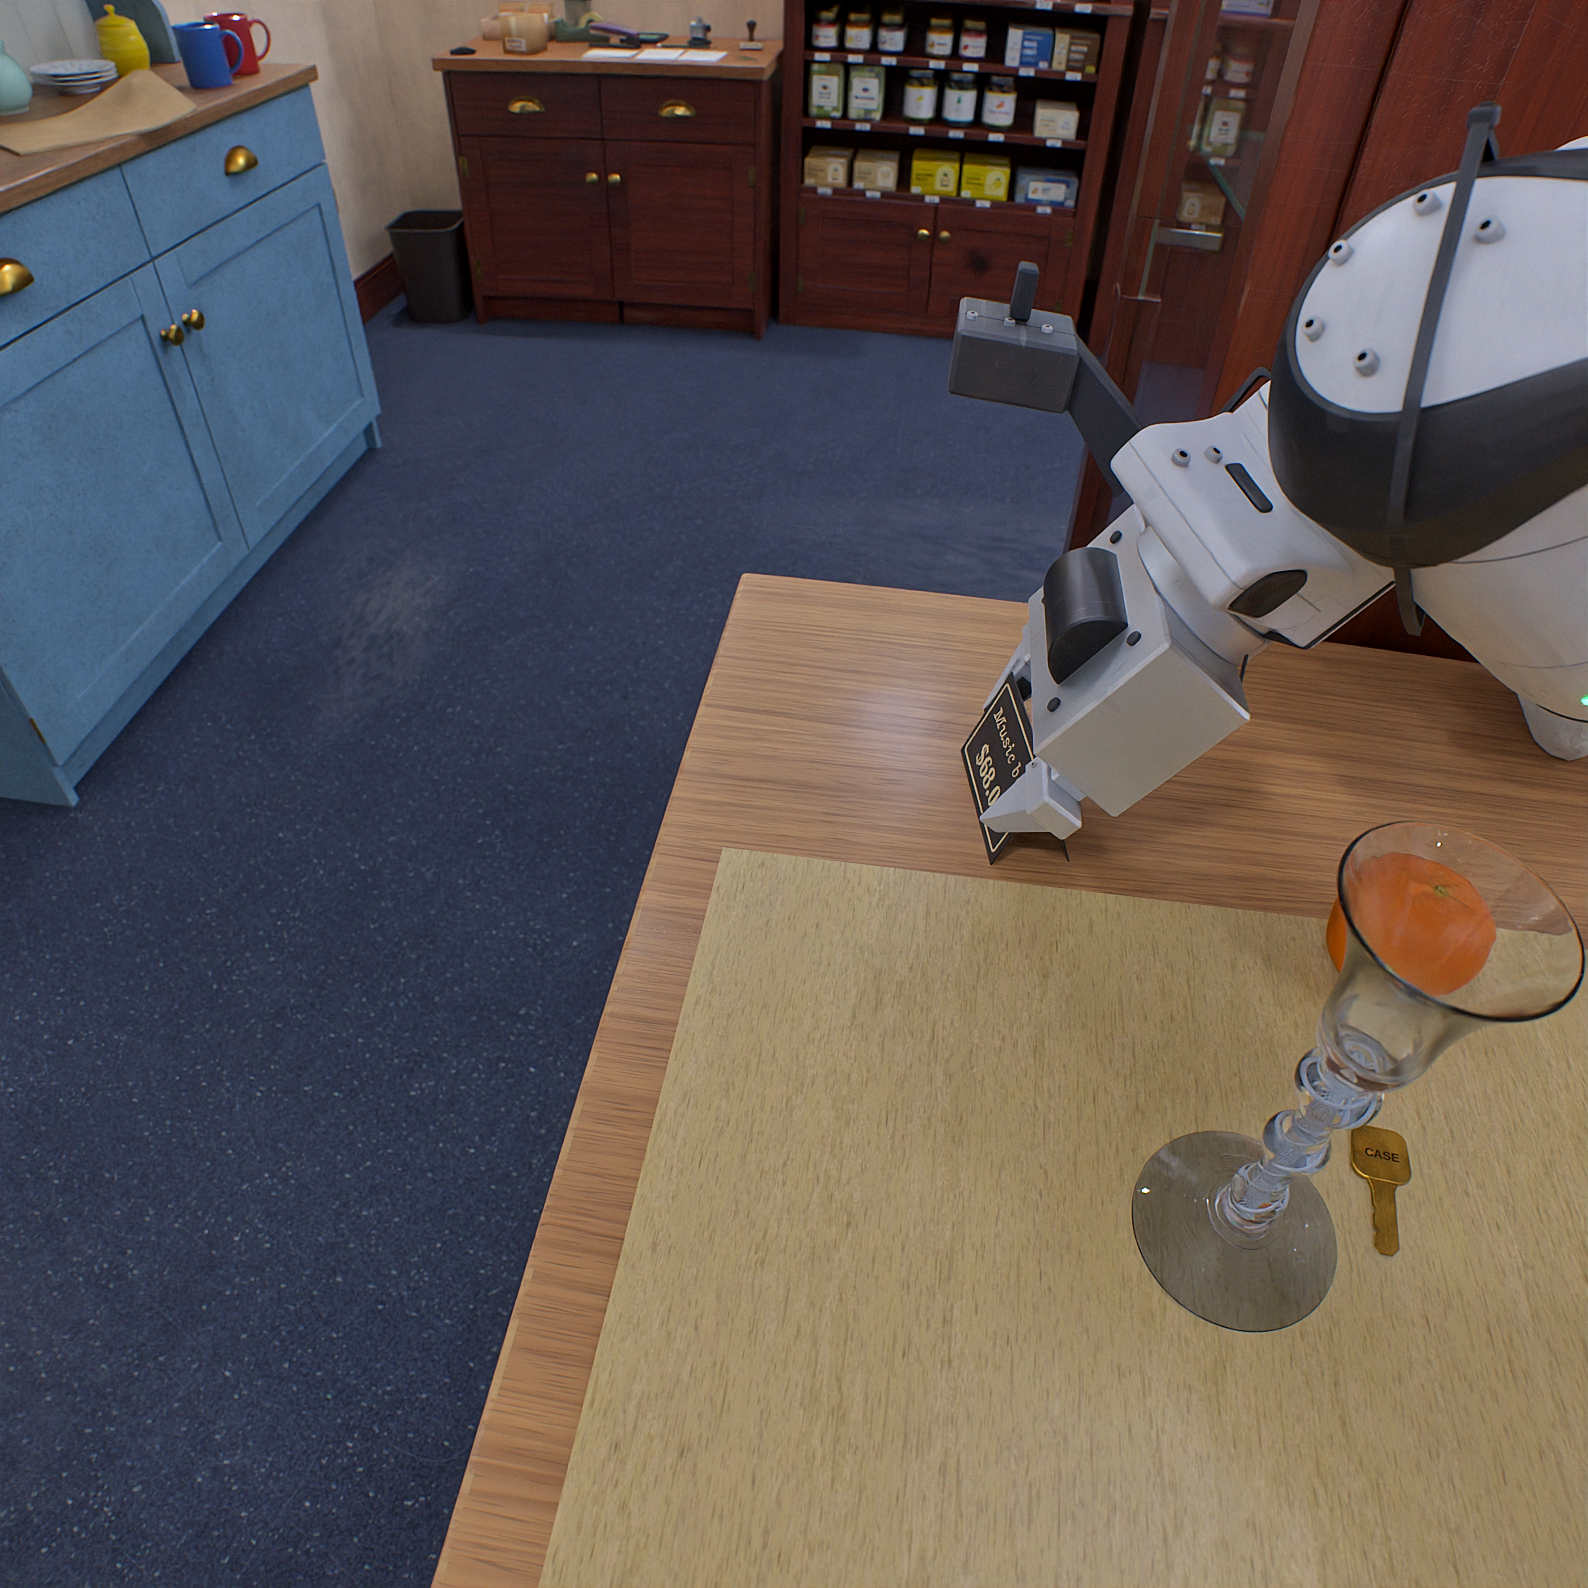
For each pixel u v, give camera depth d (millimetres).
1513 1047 414
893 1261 352
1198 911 462
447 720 1905
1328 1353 330
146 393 1753
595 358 3030
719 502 2458
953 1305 342
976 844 491
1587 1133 387
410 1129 1349
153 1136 1320
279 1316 1172
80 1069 1382
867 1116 390
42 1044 1406
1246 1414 317
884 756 531
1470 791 527
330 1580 992
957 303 3122
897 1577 285
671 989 431
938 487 2539
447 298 3159
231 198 1878
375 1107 1369
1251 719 561
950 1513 297
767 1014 420
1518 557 242
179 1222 1243
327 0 2763
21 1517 1016
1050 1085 401
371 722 1897
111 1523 1016
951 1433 313
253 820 1720
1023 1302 343
